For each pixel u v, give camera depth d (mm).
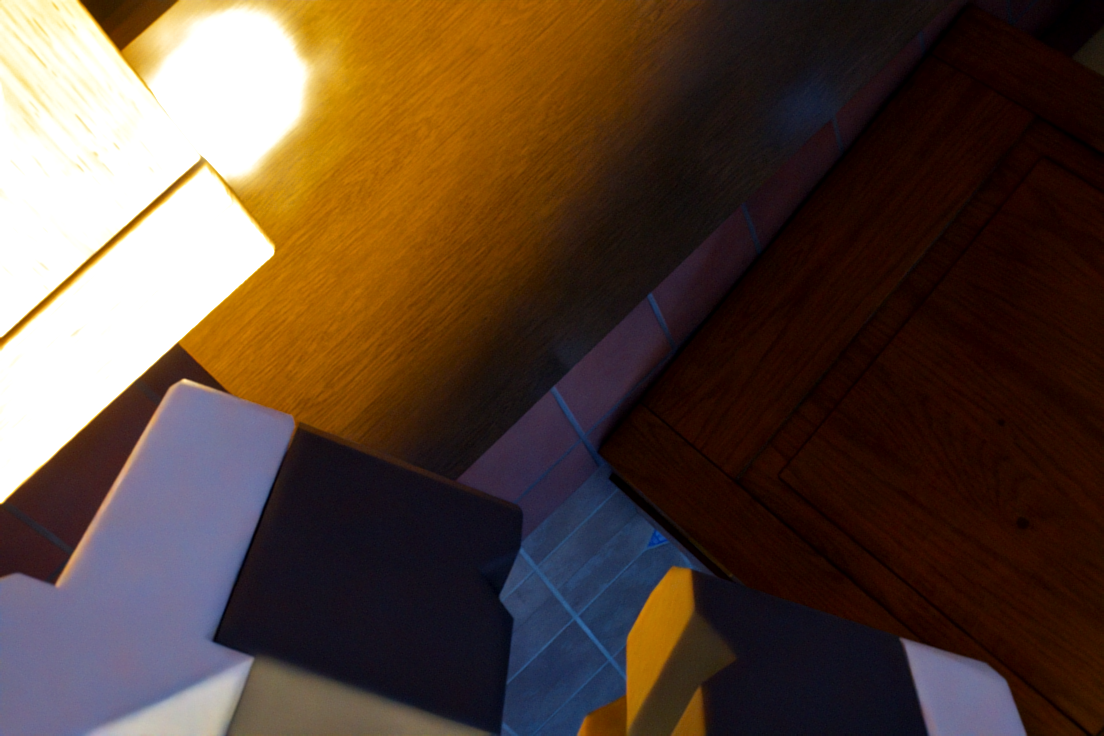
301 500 54
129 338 630
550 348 1388
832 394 2257
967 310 2199
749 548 2217
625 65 1237
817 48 1397
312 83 1037
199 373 1754
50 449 635
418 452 1347
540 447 2297
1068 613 1981
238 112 1010
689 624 58
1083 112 2219
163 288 627
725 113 1361
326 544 52
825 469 2213
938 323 2213
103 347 623
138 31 929
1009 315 2167
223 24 963
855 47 1436
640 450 2357
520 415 1416
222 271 643
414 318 1243
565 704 2838
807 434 2253
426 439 1344
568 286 1353
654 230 1390
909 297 2256
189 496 52
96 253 598
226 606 51
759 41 1334
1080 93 2231
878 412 2207
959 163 2283
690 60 1287
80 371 622
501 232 1253
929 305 2229
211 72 978
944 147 2304
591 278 1369
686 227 1420
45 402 619
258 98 1014
